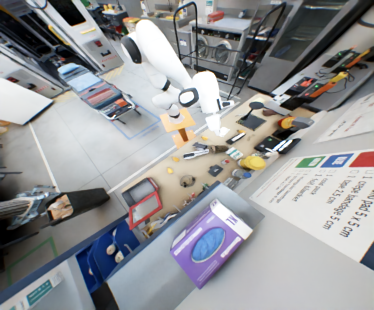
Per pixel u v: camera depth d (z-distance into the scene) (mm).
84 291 337
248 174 528
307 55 1325
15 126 2533
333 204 234
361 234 171
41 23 3561
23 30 3421
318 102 859
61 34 2334
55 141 2149
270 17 1516
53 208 1065
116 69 3185
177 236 323
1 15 3085
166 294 284
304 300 155
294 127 643
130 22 2983
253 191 507
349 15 1050
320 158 388
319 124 668
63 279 345
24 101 2338
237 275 242
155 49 335
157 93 2440
